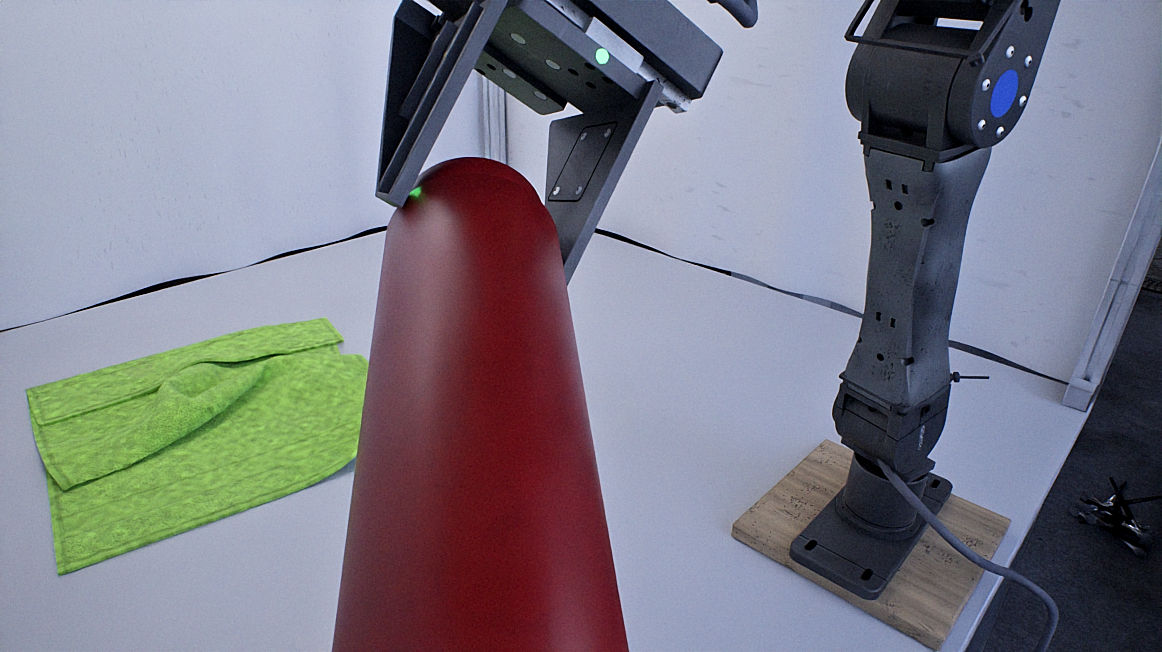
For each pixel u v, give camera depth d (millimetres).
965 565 593
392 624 116
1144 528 1714
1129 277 797
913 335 504
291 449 730
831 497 667
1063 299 877
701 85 257
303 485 680
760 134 1086
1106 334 830
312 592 570
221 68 1049
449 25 246
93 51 938
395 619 116
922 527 619
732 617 559
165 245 1088
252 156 1131
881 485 589
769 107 1061
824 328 1021
